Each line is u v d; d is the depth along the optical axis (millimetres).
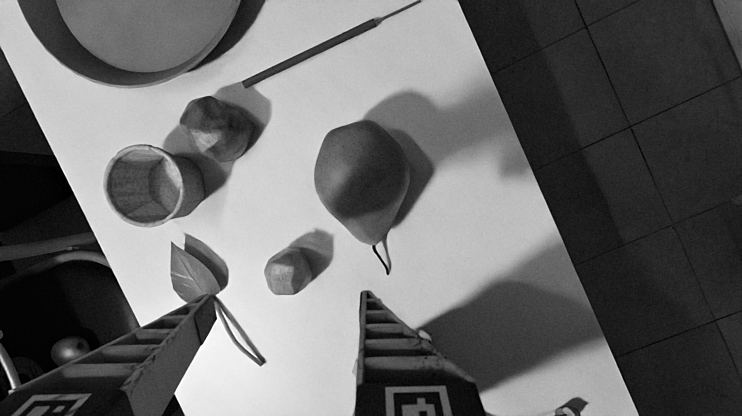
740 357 1101
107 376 128
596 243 1115
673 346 1119
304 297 300
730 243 1075
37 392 116
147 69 293
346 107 282
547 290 279
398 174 234
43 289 810
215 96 293
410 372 127
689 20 1033
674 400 1133
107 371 128
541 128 1101
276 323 305
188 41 287
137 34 291
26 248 722
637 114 1069
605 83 1071
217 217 302
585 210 1109
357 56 278
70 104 307
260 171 294
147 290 315
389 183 231
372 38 276
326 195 236
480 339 288
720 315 1096
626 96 1068
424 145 279
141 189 299
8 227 1301
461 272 285
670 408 1136
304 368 306
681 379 1125
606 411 283
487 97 271
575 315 278
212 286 300
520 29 1082
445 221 282
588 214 1110
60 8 296
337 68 280
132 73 291
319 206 292
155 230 309
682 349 1117
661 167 1076
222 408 318
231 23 280
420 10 270
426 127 277
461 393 110
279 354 307
